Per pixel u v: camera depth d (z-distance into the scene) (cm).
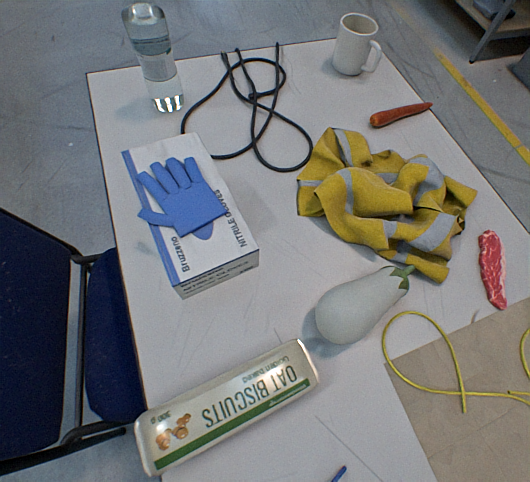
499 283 49.3
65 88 157.3
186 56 179.1
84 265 81.4
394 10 229.8
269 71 68.5
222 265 40.0
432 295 48.1
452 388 42.0
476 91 194.6
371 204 49.5
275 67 69.4
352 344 43.4
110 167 52.4
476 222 55.6
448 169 60.9
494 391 42.4
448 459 38.1
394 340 44.3
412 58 203.4
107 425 60.6
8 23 175.9
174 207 42.0
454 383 42.3
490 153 169.8
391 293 41.9
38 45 169.9
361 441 38.0
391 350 43.6
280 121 61.8
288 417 38.4
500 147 173.0
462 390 41.3
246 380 34.3
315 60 72.2
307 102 65.2
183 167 46.0
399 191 50.6
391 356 43.2
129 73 63.4
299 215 52.0
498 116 185.5
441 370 42.9
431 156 62.0
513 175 164.0
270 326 43.3
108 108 58.4
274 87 66.3
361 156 56.3
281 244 49.3
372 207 49.7
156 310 42.6
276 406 34.5
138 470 90.7
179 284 38.3
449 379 42.5
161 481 34.3
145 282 44.2
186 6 202.5
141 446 33.2
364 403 40.1
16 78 156.8
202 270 38.9
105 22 185.6
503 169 165.2
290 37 198.9
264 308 44.4
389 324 44.8
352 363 42.2
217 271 40.9
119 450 92.3
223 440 36.5
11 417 47.3
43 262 61.7
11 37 170.7
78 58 168.6
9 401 47.6
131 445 93.2
